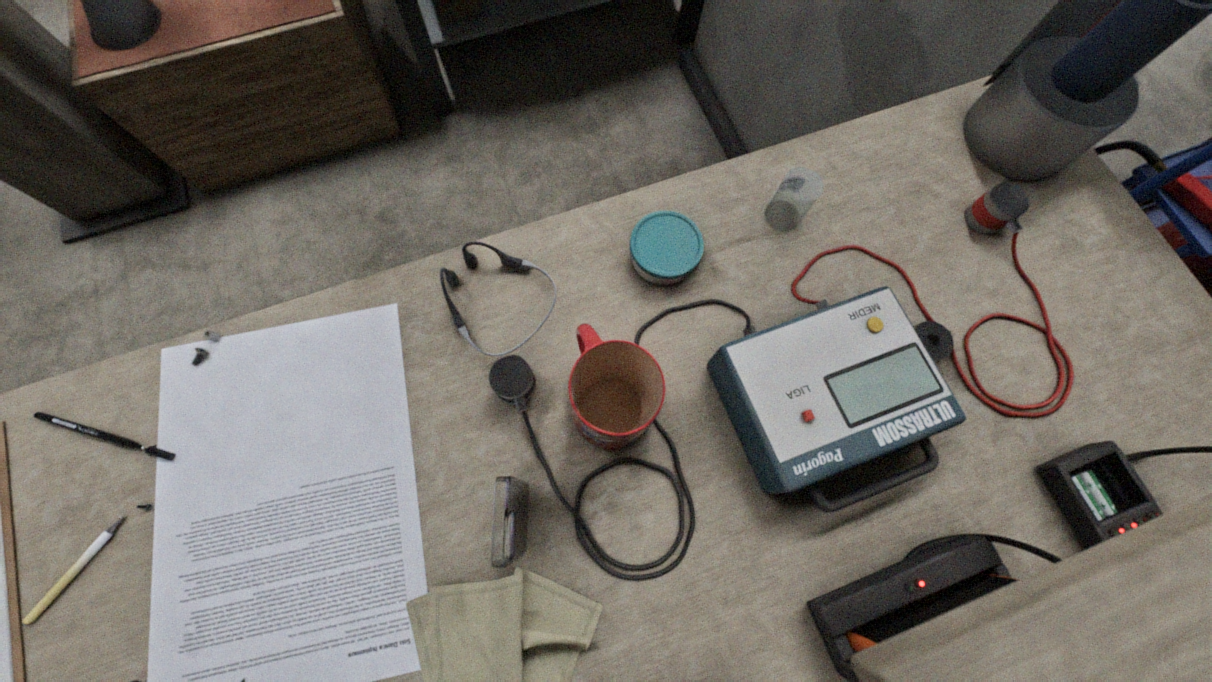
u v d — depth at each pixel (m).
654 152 1.721
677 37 1.869
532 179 1.686
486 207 1.654
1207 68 1.840
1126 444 0.585
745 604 0.533
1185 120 1.770
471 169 1.697
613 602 0.533
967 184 0.690
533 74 1.819
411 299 0.636
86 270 1.580
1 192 1.663
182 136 1.455
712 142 1.734
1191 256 1.242
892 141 0.710
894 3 0.971
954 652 0.148
